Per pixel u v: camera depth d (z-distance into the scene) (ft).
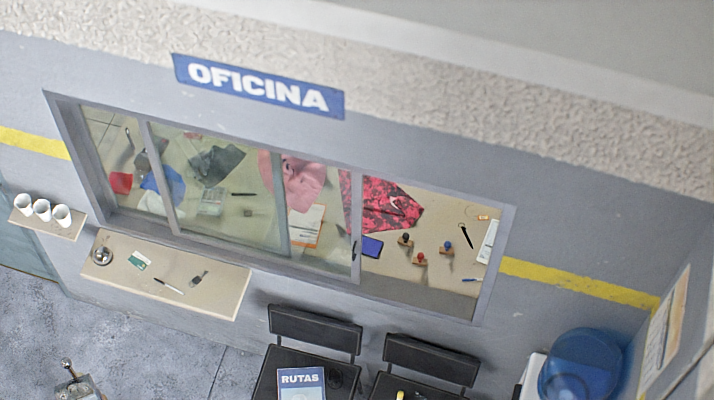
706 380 7.529
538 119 8.411
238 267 12.825
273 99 9.286
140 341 15.727
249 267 12.808
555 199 9.402
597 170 8.795
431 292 12.510
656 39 7.576
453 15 7.642
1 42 9.757
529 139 8.697
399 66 8.335
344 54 8.405
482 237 13.213
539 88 8.048
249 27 8.442
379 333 13.477
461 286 12.847
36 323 15.833
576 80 7.619
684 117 7.596
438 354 12.880
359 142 9.526
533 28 7.594
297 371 13.864
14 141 11.646
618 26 7.631
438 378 13.386
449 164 9.411
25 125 11.198
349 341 13.292
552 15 7.668
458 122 8.787
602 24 7.636
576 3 7.741
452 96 8.485
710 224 8.873
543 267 10.611
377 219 13.316
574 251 10.135
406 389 13.769
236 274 12.774
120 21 8.878
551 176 9.091
